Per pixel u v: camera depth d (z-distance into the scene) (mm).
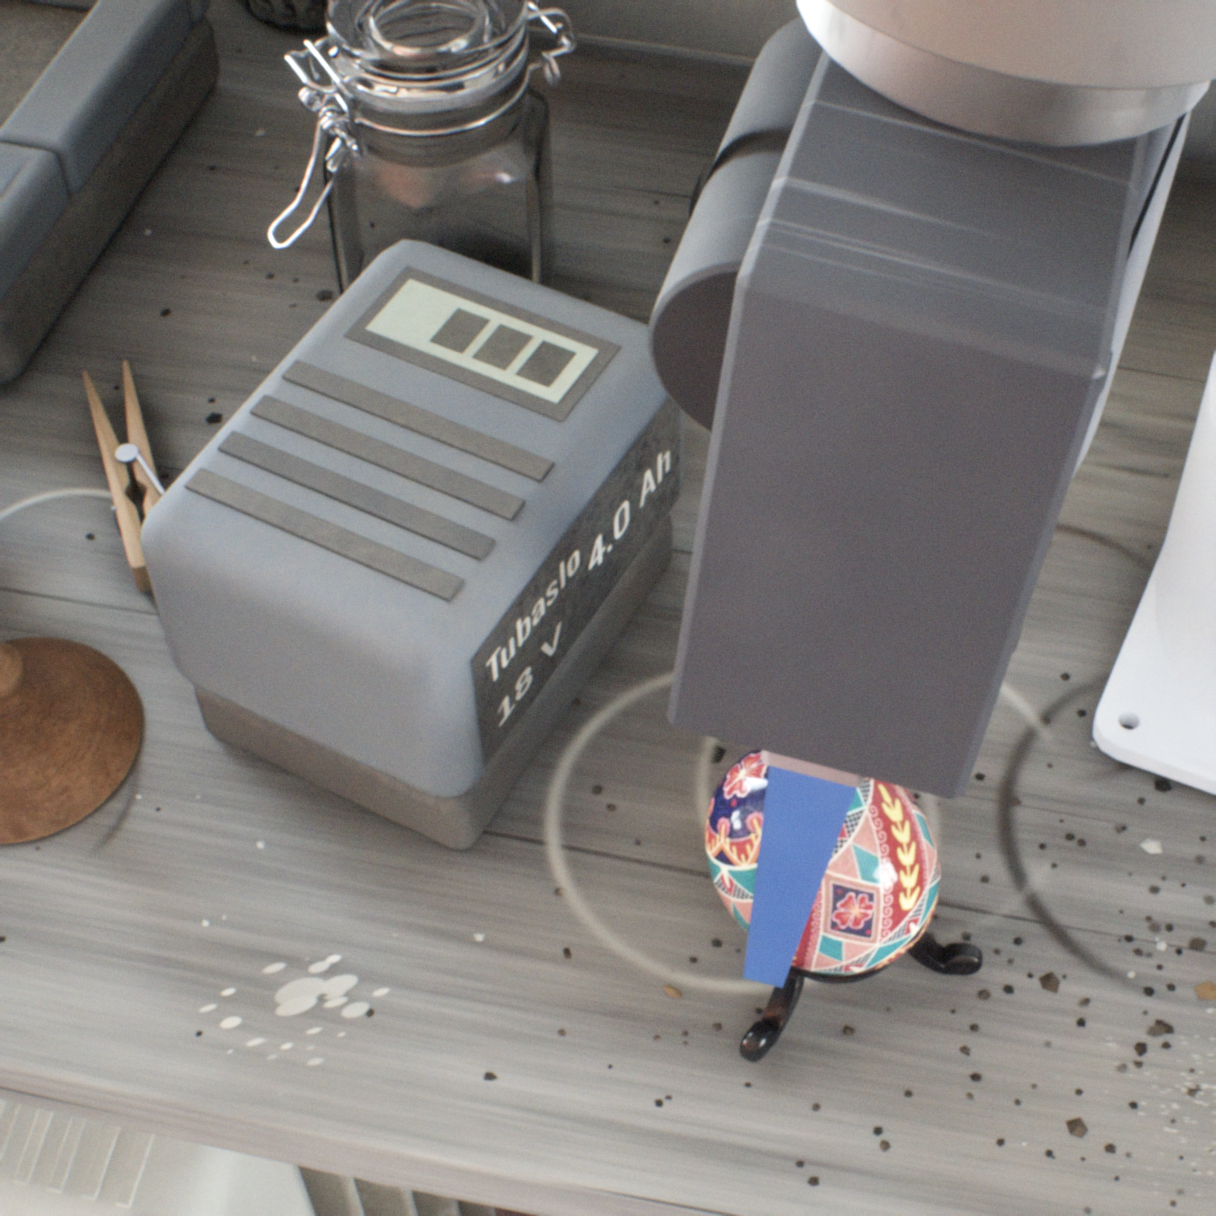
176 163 626
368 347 478
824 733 314
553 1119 462
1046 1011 483
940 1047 477
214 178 623
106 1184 638
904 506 276
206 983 475
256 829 498
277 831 498
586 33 573
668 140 640
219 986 475
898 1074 472
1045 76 256
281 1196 713
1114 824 511
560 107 647
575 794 508
